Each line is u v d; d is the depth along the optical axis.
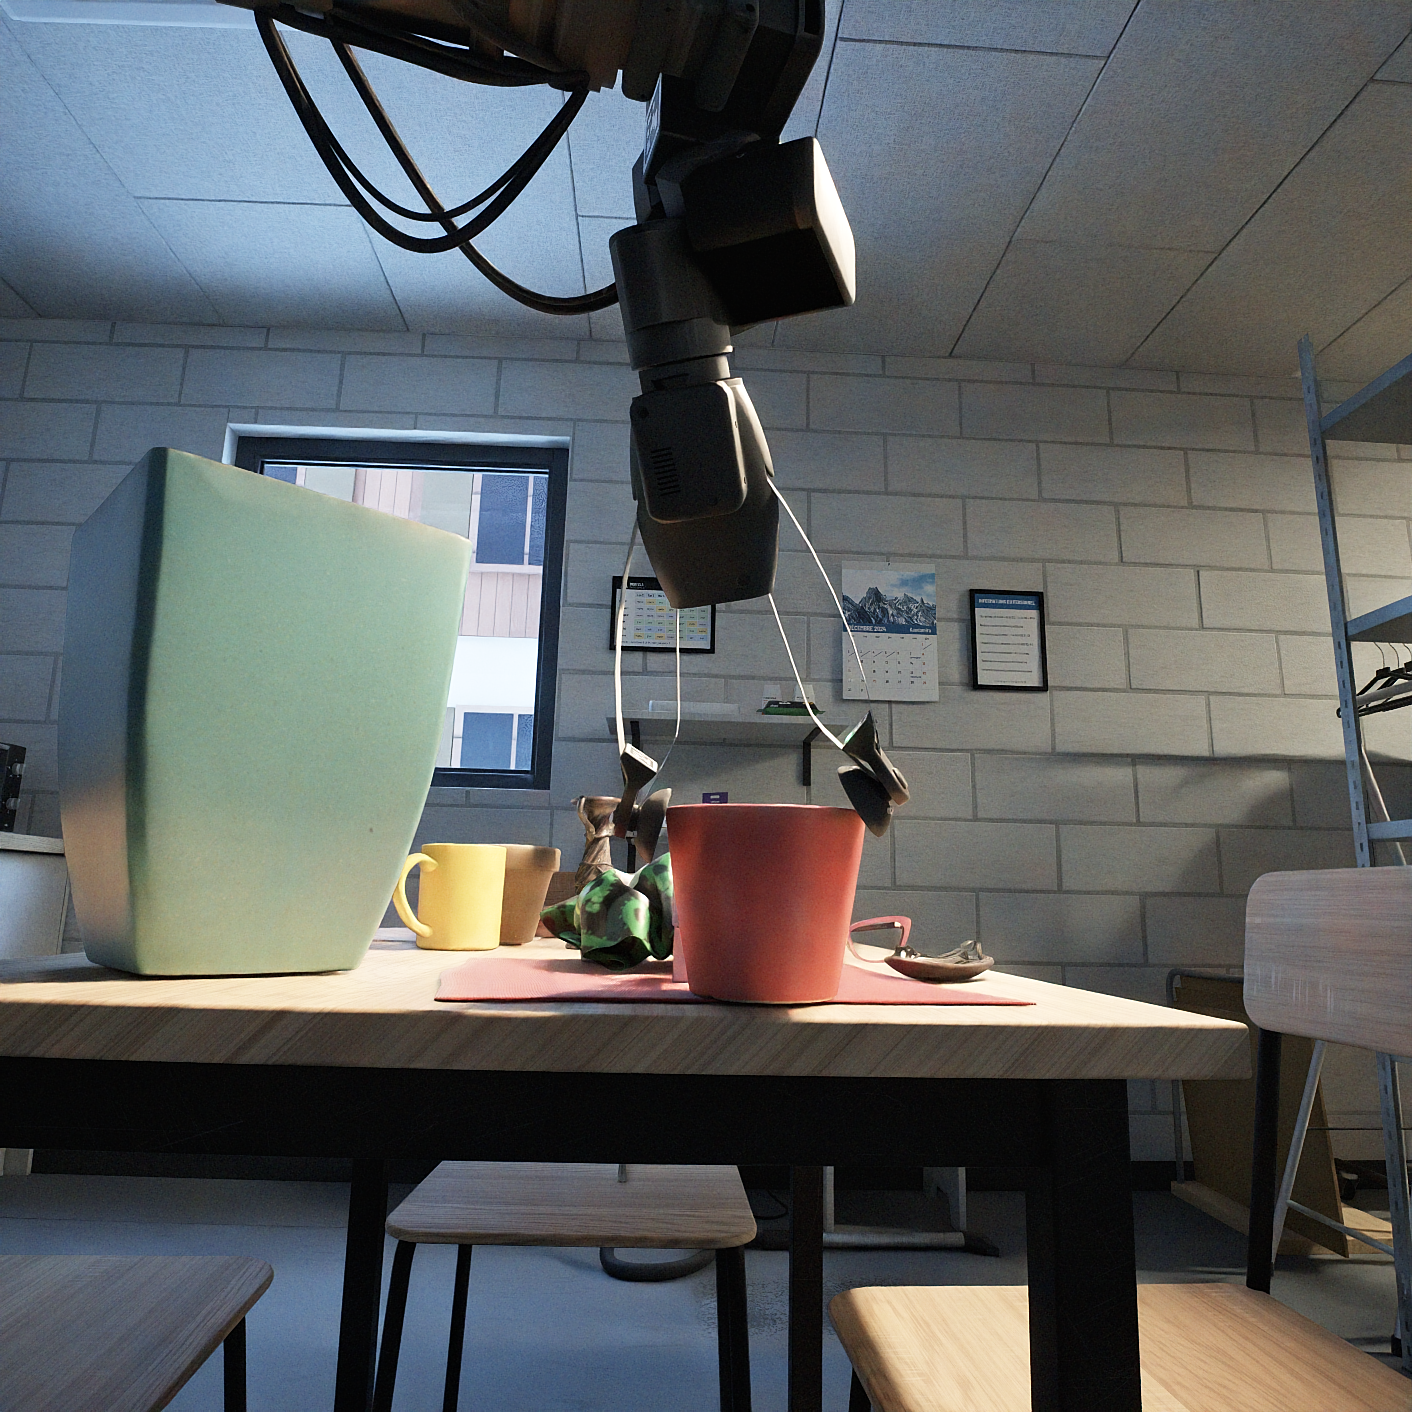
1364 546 3.172
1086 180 2.420
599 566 3.031
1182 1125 2.773
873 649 3.008
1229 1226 2.421
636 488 0.439
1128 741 2.999
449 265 2.819
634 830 0.496
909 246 2.690
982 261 2.743
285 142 2.356
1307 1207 2.224
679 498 0.402
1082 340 3.113
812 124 2.271
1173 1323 0.793
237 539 0.534
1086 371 3.254
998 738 2.980
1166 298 2.882
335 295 2.972
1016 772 2.961
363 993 0.483
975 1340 0.758
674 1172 1.219
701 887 0.479
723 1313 1.350
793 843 0.468
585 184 2.484
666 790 0.496
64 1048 0.411
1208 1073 0.432
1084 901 2.892
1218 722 3.024
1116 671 3.043
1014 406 3.212
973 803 2.938
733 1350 0.985
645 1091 0.466
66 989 0.455
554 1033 0.422
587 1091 0.465
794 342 3.173
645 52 0.358
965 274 2.803
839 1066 0.425
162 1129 0.452
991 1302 0.833
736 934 0.469
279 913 0.549
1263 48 2.020
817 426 3.163
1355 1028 0.791
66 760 0.594
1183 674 3.051
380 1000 0.454
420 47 0.357
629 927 0.627
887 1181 2.702
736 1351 0.984
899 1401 0.661
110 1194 2.451
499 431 3.108
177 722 0.508
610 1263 2.033
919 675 2.997
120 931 0.522
